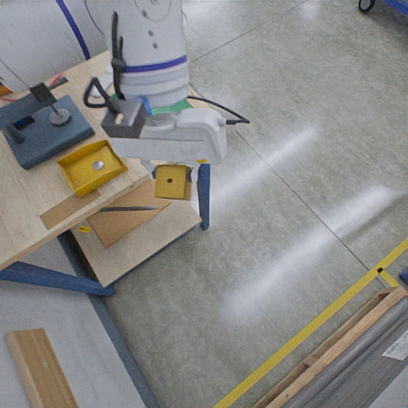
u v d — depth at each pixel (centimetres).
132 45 28.7
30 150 59.5
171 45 29.9
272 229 143.0
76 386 70.4
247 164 158.7
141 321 127.2
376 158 158.1
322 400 92.3
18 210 57.3
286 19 207.4
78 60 37.2
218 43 199.0
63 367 70.4
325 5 212.7
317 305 128.0
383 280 131.6
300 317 126.2
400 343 90.4
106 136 64.2
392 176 153.3
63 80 57.9
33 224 56.0
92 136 64.3
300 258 136.8
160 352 122.0
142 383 112.1
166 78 31.5
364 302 128.0
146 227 126.1
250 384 116.4
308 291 130.5
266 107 174.8
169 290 132.3
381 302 116.0
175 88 32.8
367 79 181.9
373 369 88.3
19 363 56.0
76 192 55.8
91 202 57.6
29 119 61.3
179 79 32.7
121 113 29.1
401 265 134.2
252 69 188.0
